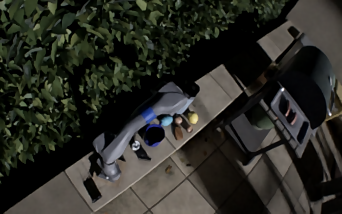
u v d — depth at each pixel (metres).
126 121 0.500
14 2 0.278
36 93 0.610
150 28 0.879
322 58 1.049
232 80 1.401
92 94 0.871
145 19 0.785
